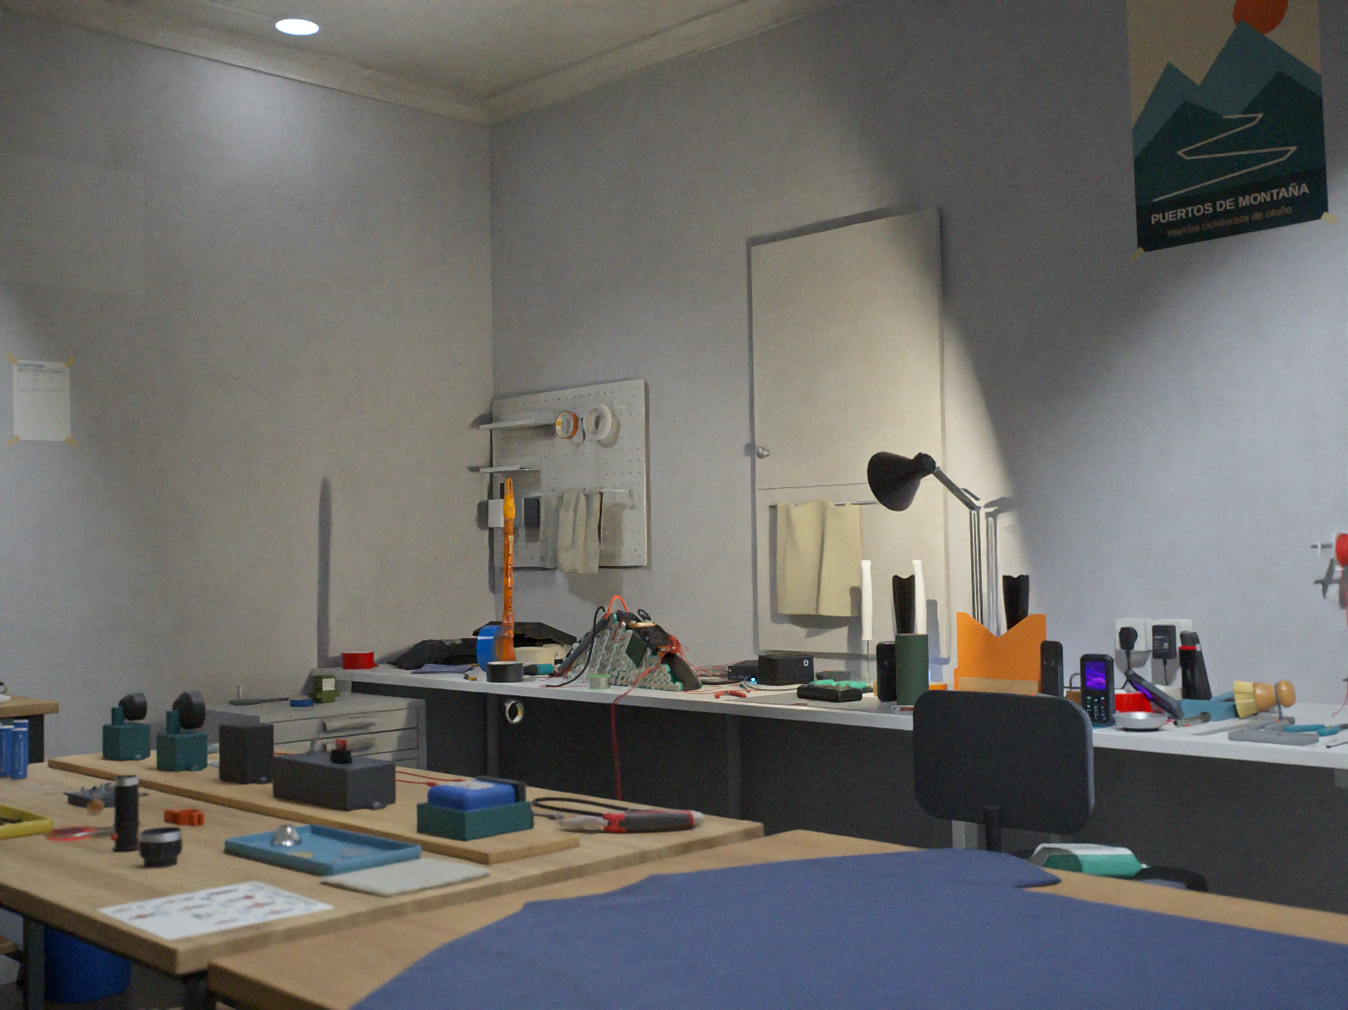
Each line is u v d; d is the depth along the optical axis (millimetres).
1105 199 3345
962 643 3331
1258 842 3071
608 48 4435
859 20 3856
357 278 4579
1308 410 3012
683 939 1143
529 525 4692
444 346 4804
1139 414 3277
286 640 4353
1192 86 3200
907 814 3706
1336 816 2959
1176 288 3220
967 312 3603
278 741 3687
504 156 4914
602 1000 989
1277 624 3050
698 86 4273
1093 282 3362
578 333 4632
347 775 1710
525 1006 979
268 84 4386
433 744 4710
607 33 4308
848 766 3842
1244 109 3117
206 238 4224
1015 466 3500
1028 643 3192
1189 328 3197
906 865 1398
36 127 3892
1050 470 3433
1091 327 3364
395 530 4641
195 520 4165
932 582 3637
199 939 1186
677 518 4305
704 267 4244
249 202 4326
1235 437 3120
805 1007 967
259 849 1491
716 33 4195
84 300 3965
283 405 4378
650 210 4408
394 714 3934
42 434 3869
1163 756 3223
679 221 4320
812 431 3918
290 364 4400
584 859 1473
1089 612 3356
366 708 3872
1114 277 3325
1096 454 3350
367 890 1336
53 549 3879
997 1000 975
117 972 3628
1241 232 3117
